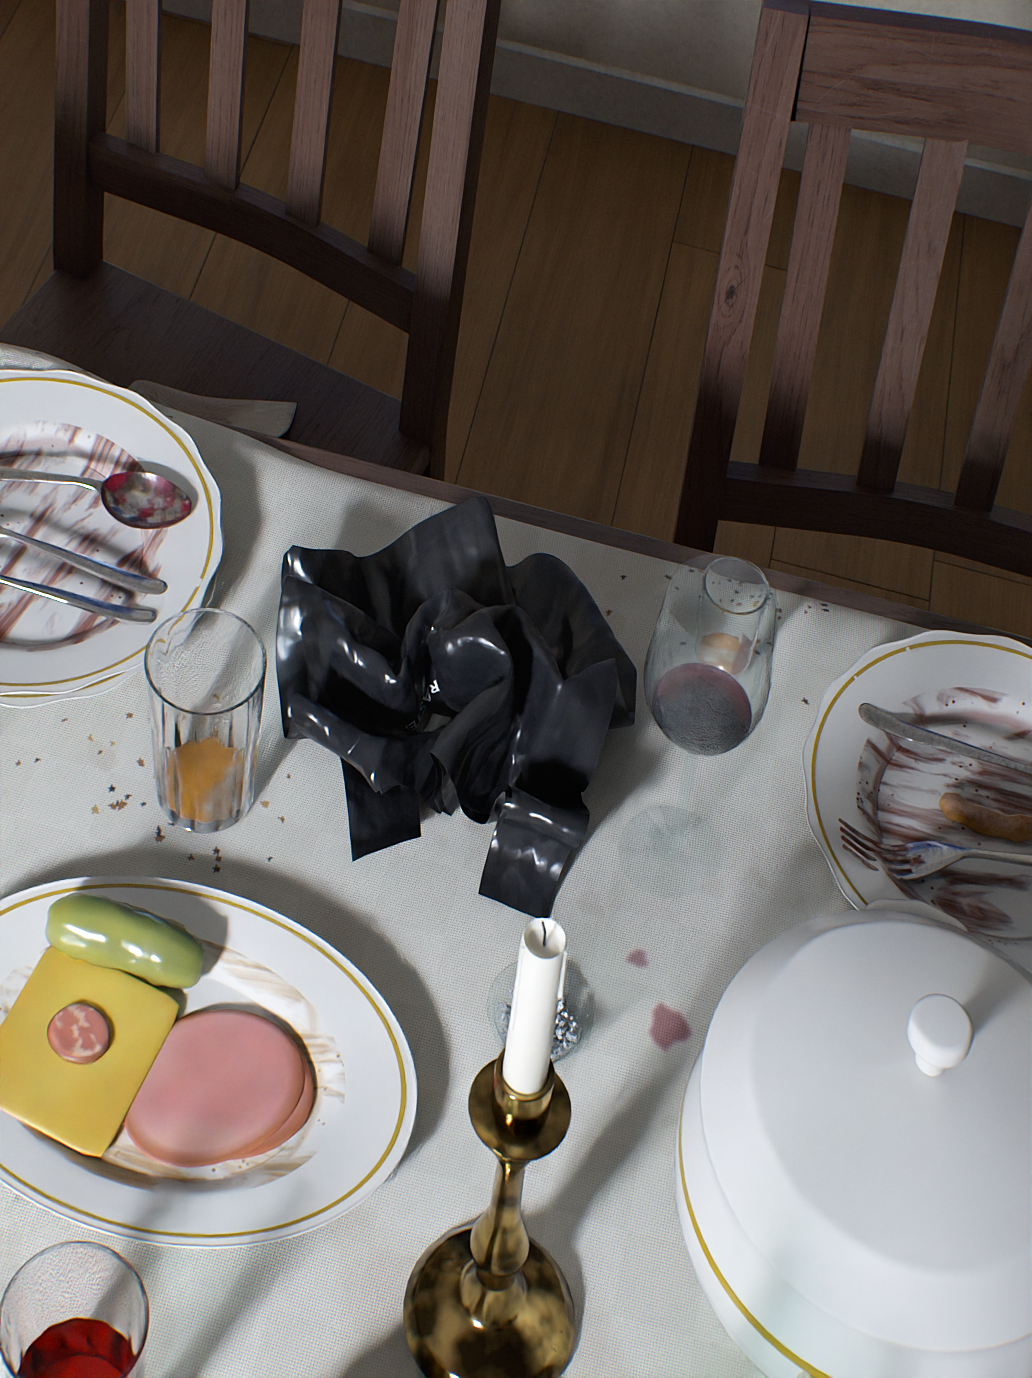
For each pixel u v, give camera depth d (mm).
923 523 1904
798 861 1405
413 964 1330
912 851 1401
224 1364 1173
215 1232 1195
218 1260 1208
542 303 2910
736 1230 1112
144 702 1427
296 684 1416
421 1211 1237
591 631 1464
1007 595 2687
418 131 1927
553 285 2933
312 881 1360
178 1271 1201
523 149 3094
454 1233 1219
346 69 3159
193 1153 1229
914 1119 1105
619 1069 1301
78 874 1345
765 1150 1105
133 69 2022
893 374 1836
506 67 3132
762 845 1409
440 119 1882
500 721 1365
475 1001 1318
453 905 1357
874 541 2717
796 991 1156
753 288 1783
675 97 3103
